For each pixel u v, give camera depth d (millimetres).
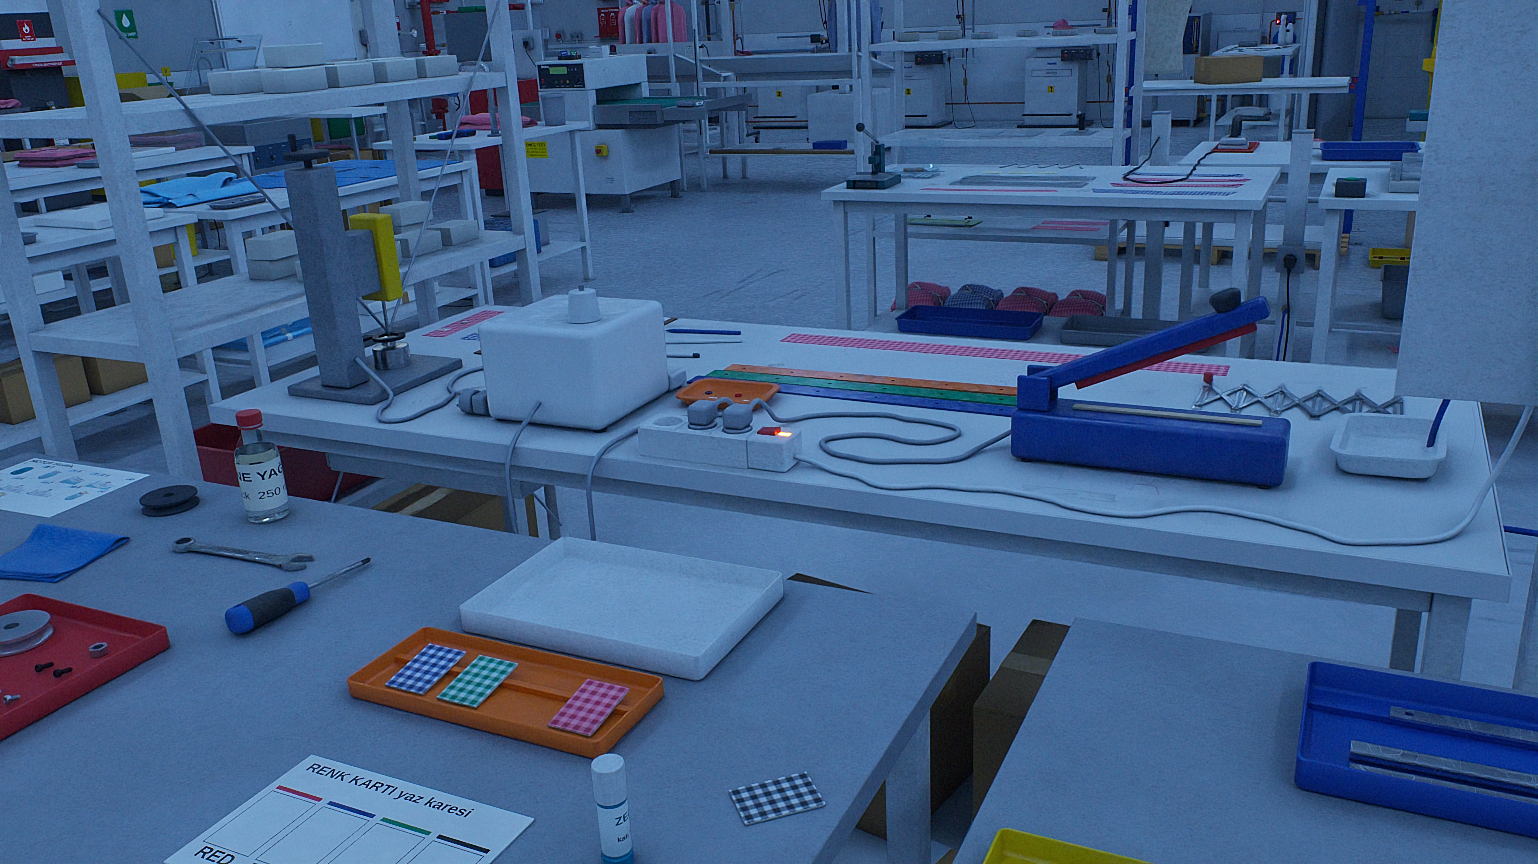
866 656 1241
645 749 1105
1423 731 1067
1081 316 4419
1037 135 4692
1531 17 1100
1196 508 1366
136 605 1436
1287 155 4404
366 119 11613
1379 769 992
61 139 10580
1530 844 927
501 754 1109
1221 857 931
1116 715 1119
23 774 1116
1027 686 1768
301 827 1019
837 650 1256
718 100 8647
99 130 1811
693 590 1394
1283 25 10417
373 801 1048
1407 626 1873
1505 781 978
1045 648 1868
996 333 4354
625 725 1124
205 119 1959
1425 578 1224
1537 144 1129
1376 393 1721
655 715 1157
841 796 1025
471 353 2171
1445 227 1183
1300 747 1008
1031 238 4675
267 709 1202
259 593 1450
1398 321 4316
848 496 1486
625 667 1245
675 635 1297
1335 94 10155
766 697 1177
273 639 1339
